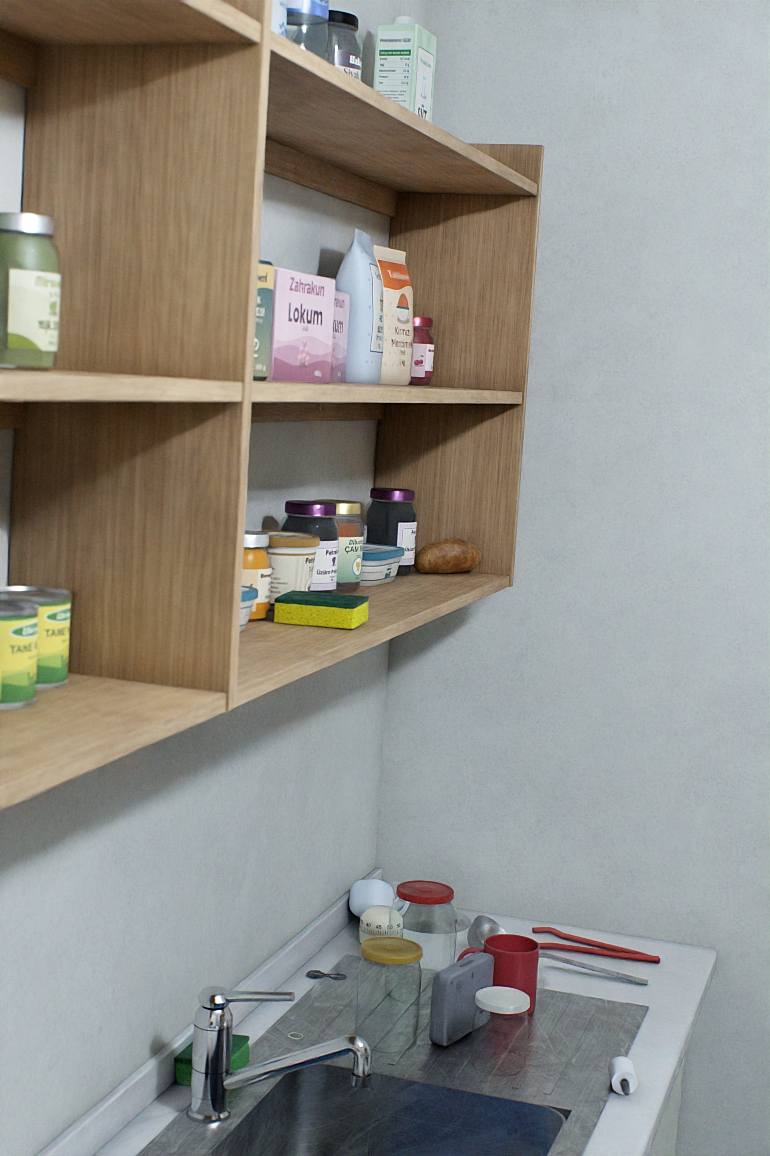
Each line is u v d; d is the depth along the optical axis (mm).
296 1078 2179
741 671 2690
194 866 2142
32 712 1426
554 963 2627
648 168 2658
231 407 1532
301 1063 1961
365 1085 1939
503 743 2825
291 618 2001
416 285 2642
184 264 1533
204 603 1560
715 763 2717
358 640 1930
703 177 2633
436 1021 2262
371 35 2482
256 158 1501
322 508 2185
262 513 2249
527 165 2569
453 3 2728
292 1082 2174
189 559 1560
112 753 1343
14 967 1711
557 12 2678
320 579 2191
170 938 2090
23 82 1540
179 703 1502
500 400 2472
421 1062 2211
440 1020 2259
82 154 1553
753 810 2706
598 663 2761
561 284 2719
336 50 2065
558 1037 2325
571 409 2734
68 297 1572
